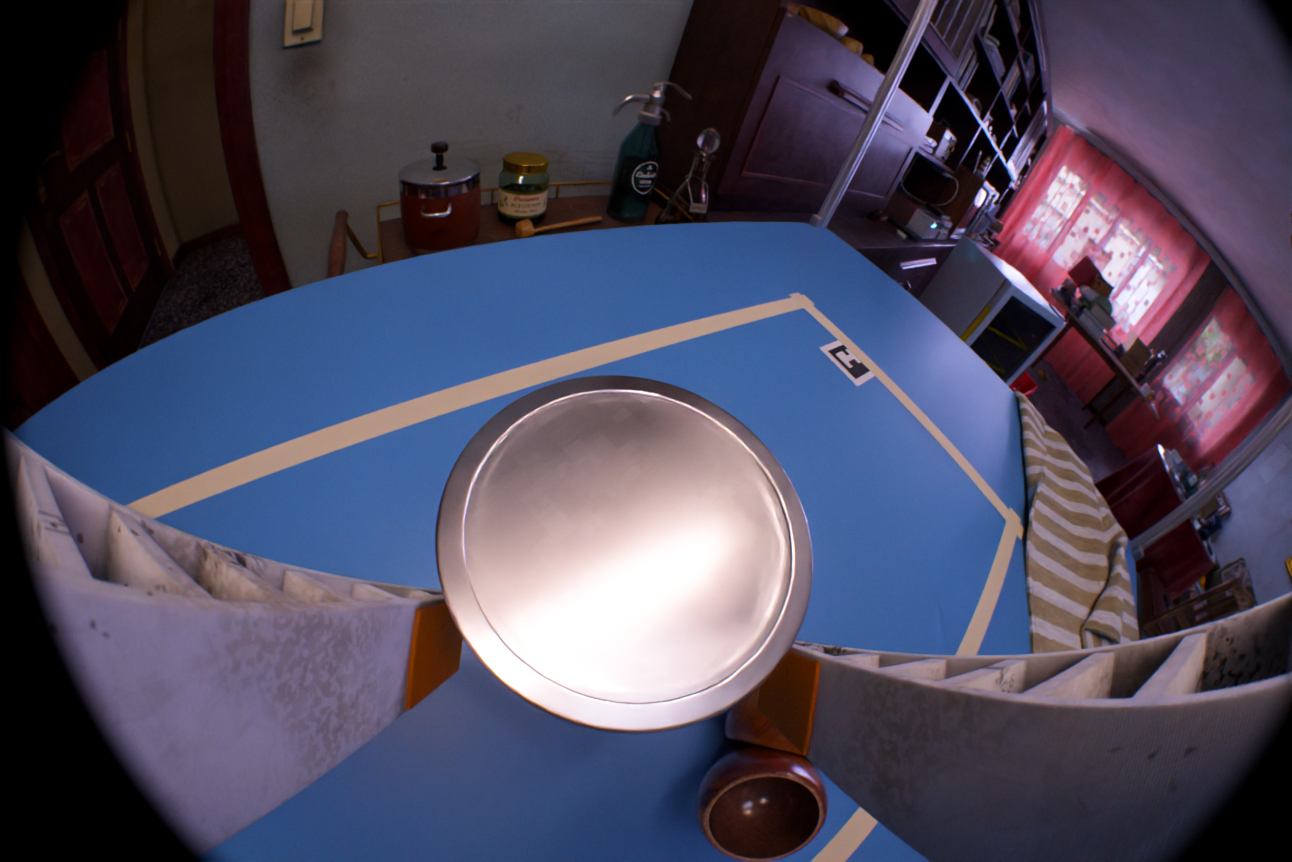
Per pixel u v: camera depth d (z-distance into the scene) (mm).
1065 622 215
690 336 331
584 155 857
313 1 241
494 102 626
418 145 589
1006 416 430
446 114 581
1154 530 297
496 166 739
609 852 84
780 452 272
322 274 612
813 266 525
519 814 87
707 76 722
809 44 617
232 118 265
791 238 576
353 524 147
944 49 819
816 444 288
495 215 699
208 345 157
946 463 321
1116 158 2209
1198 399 1987
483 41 513
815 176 979
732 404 291
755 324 374
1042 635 203
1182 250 1805
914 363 430
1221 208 976
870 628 194
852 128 904
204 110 637
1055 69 1771
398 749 88
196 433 121
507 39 538
